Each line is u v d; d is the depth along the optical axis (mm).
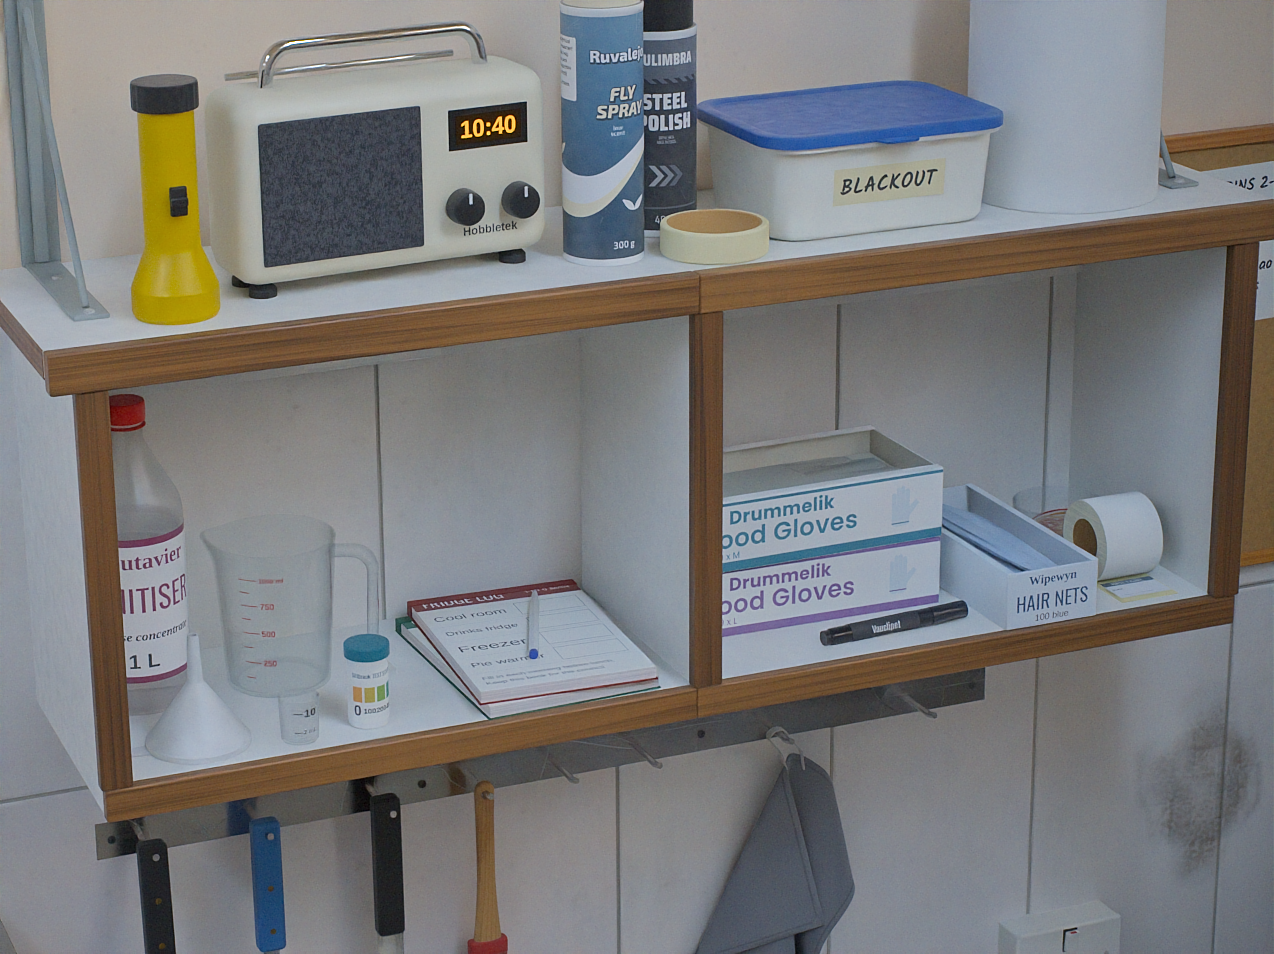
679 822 2711
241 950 2588
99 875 2519
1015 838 2852
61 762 2477
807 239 2367
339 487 2496
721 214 2373
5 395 2370
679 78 2356
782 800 2702
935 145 2377
